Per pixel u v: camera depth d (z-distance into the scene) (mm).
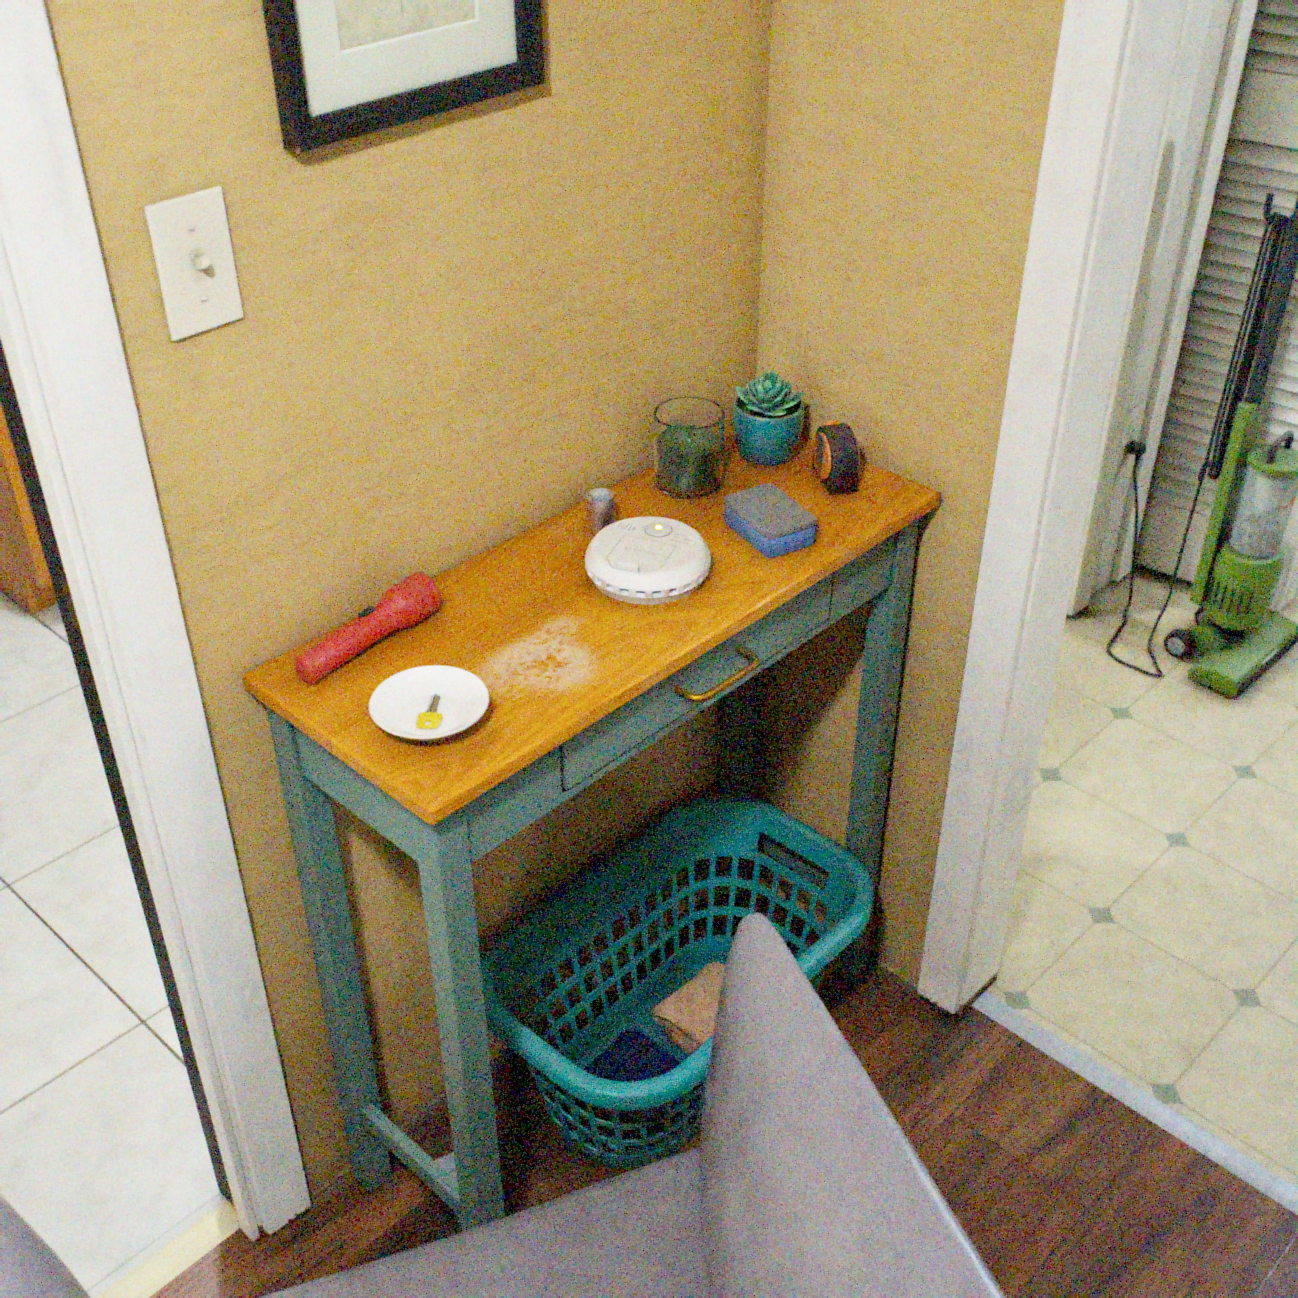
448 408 1533
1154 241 2516
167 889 1527
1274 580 2688
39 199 1130
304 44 1244
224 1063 1685
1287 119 2510
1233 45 2431
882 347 1731
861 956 2177
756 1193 1165
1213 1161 1957
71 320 1186
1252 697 2737
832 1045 1197
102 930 2291
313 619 1517
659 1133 1882
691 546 1586
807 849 2081
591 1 1453
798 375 1840
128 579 1322
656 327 1715
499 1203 1707
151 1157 1969
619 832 2093
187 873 1517
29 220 1132
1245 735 2650
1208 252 2696
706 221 1703
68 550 1294
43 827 2476
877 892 2159
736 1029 1261
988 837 1951
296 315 1353
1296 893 2341
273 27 1212
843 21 1584
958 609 1820
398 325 1442
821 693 2060
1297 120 2501
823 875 2153
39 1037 2129
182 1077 2071
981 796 1910
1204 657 2780
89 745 2645
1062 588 1783
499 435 1602
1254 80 2513
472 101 1372
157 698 1398
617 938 2206
